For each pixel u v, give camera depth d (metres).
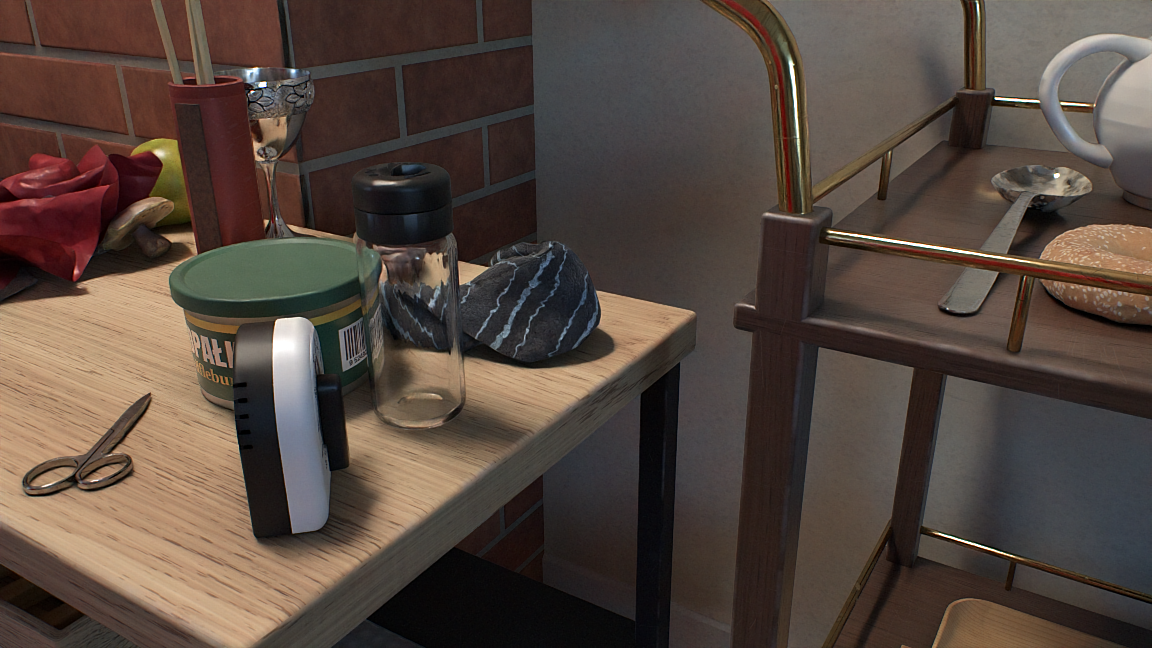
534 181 1.069
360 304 0.470
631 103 0.972
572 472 1.197
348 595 0.343
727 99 0.914
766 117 0.899
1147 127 0.535
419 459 0.415
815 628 1.073
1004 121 0.789
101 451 0.414
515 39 0.986
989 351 0.377
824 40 0.846
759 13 0.384
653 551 0.639
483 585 0.740
